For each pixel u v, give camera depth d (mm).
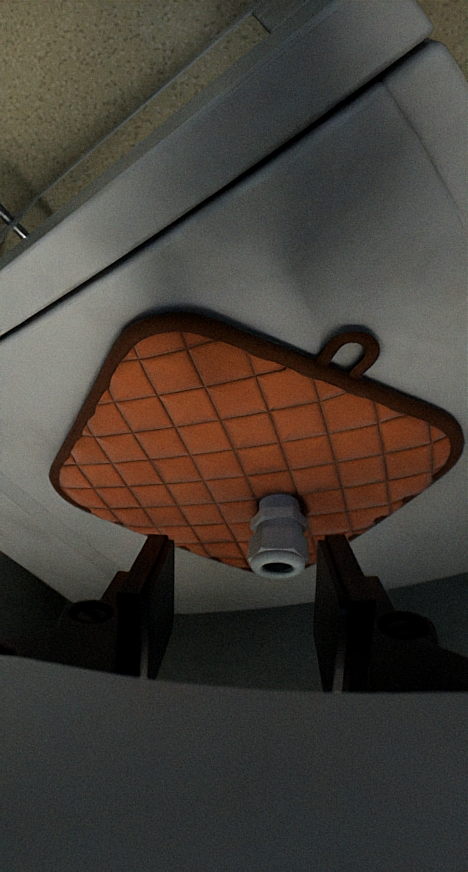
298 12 154
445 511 186
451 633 227
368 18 119
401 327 158
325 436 186
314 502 208
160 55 395
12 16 432
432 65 115
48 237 212
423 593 269
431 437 164
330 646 72
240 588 292
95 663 67
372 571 229
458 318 145
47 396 263
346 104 138
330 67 132
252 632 363
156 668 90
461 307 143
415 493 181
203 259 183
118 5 388
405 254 145
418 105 122
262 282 177
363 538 219
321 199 152
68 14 410
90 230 201
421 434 166
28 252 221
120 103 432
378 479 185
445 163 126
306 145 146
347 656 64
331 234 156
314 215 155
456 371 154
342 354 175
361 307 162
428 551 203
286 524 196
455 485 176
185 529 259
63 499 314
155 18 381
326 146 143
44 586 585
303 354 180
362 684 56
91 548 338
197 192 173
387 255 149
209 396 201
